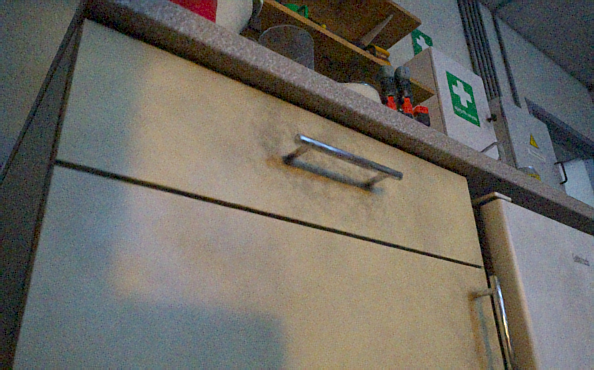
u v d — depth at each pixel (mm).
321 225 556
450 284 671
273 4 1176
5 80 932
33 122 596
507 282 731
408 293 608
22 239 420
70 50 468
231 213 483
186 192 461
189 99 501
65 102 423
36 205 401
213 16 619
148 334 389
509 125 2015
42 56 996
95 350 361
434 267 662
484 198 797
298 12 1313
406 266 625
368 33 1686
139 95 465
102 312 374
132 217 416
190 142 482
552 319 735
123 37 477
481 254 785
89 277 377
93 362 357
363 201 618
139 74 473
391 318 573
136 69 473
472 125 1802
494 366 667
